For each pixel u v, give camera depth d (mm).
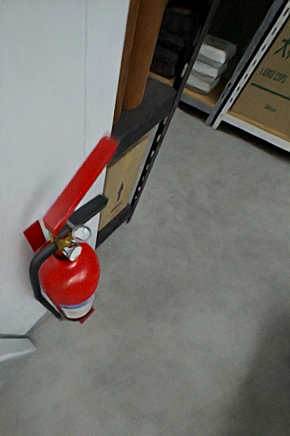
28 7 123
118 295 813
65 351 731
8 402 669
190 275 848
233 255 885
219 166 1095
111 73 208
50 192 265
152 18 300
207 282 836
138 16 297
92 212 211
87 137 248
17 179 208
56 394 679
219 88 1204
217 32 1149
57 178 256
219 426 646
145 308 793
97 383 692
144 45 326
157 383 693
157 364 715
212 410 663
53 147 215
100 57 186
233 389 687
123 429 642
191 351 733
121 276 844
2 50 127
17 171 201
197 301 804
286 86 928
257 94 1009
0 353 408
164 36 1106
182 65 423
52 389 684
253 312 788
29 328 691
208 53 1035
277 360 722
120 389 685
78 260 254
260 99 1014
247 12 1033
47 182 247
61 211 168
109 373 704
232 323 772
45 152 212
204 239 916
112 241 910
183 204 993
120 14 172
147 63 356
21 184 216
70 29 149
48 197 269
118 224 839
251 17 1035
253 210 981
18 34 128
